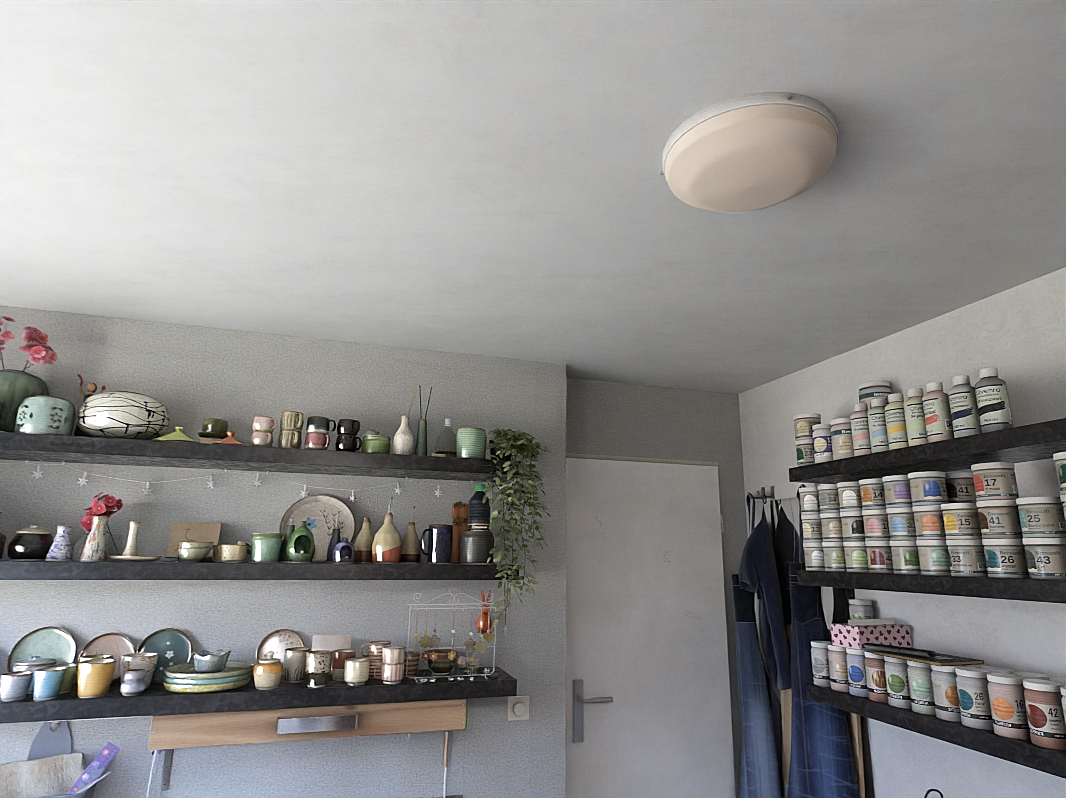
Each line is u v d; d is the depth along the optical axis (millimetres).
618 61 1042
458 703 2047
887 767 2161
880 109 1145
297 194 1442
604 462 2834
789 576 2446
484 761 2258
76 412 2121
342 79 1089
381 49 1023
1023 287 1856
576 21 965
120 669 1887
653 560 2800
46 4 946
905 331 2238
